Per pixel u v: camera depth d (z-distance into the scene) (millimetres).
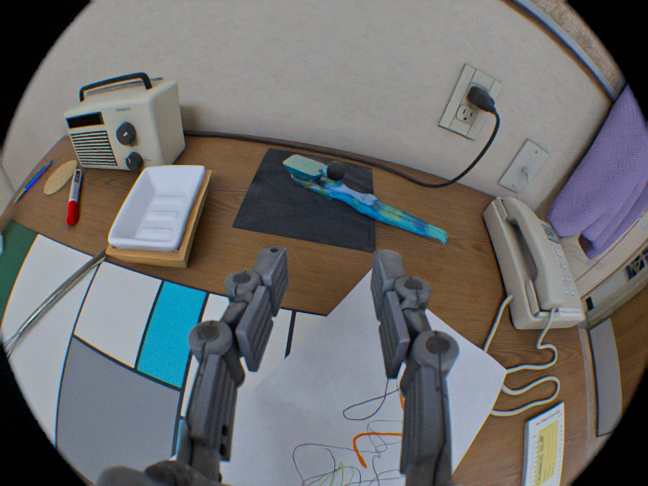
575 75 184
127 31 197
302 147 379
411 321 80
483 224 367
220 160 338
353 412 184
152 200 246
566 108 241
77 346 148
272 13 225
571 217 323
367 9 216
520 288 260
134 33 206
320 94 329
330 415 180
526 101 266
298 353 208
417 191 375
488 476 142
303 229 289
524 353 240
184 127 376
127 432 122
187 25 222
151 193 247
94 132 225
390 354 78
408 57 266
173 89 244
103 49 207
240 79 310
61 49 152
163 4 179
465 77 266
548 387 210
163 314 200
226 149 355
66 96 254
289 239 279
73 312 165
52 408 91
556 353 237
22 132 267
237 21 231
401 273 106
